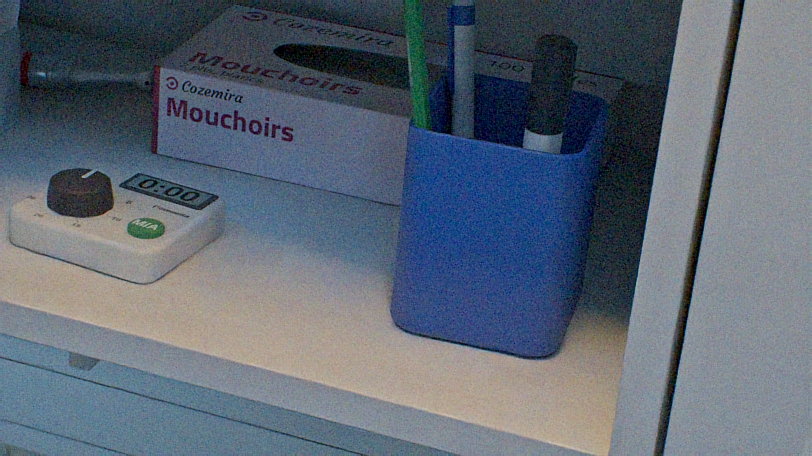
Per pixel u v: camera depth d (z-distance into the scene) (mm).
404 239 840
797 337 734
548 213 815
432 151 816
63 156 997
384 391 814
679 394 761
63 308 853
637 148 1065
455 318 847
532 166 808
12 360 1237
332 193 986
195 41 1023
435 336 856
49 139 1014
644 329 754
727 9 691
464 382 827
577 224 825
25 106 1050
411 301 849
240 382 830
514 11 1056
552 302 835
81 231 882
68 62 1066
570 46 797
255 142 988
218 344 837
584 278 926
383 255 928
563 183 808
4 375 1243
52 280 875
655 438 773
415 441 812
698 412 761
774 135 704
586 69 1056
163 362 839
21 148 1001
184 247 897
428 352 847
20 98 1060
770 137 705
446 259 836
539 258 825
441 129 885
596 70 1054
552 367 846
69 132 1025
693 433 766
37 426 1252
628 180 1035
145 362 843
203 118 991
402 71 1070
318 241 935
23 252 897
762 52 693
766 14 687
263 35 1040
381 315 874
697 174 721
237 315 862
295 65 1005
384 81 1055
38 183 965
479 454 804
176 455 1223
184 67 988
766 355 741
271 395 827
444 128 887
